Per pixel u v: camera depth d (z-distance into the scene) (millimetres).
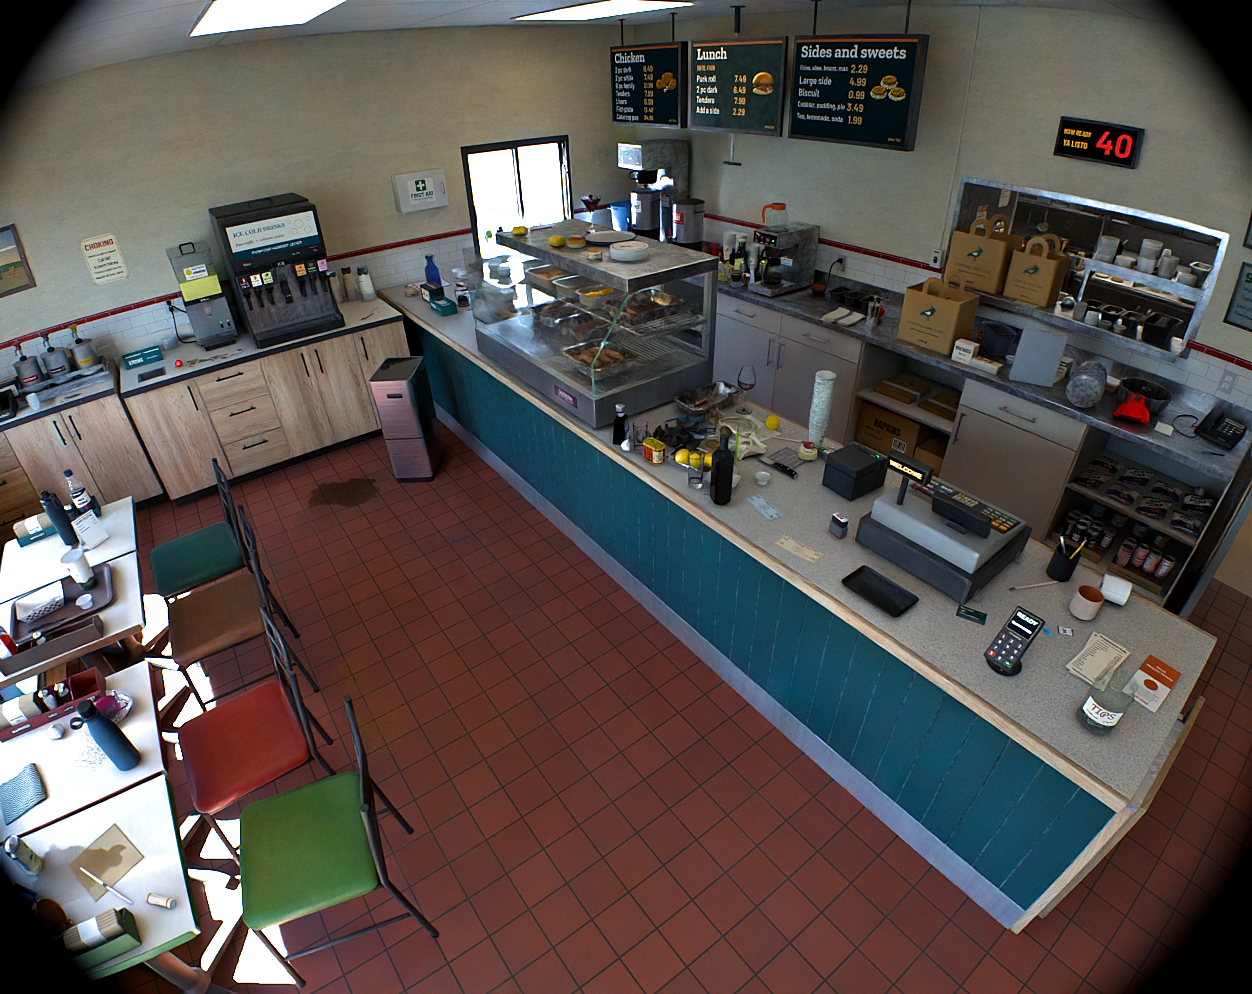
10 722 1680
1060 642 1747
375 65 4131
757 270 4934
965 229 3671
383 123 4345
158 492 3972
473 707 2705
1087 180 2974
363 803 1511
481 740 2568
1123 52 2577
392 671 2877
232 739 2020
